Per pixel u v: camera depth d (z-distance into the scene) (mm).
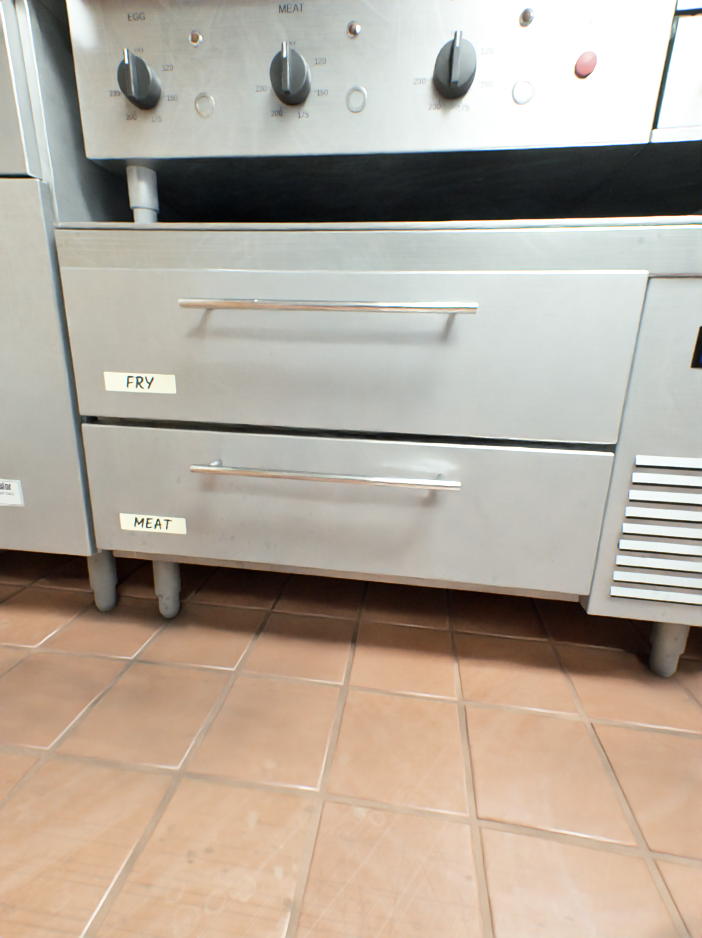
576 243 502
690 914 409
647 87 508
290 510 627
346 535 624
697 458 545
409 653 725
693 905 416
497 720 602
